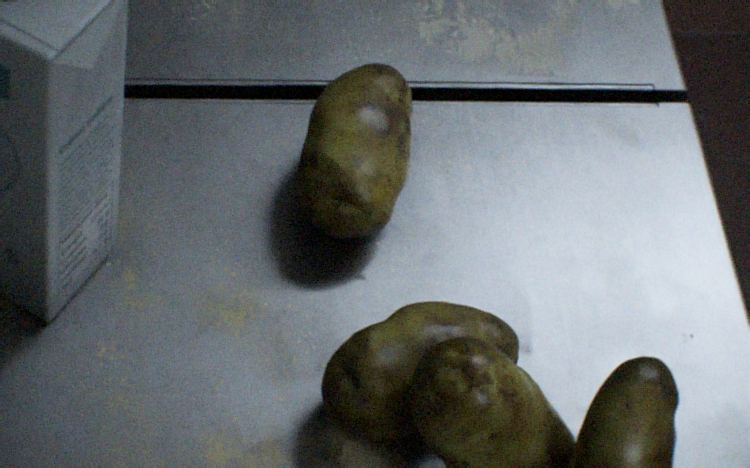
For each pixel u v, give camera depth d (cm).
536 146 106.6
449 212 102.8
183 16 109.0
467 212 103.0
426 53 109.8
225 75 106.6
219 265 98.6
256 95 107.2
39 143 84.2
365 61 108.7
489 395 86.9
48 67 80.2
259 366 95.1
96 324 95.3
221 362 95.0
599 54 111.7
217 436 92.3
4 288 94.6
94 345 94.5
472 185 104.2
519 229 102.8
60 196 87.9
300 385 94.8
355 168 97.5
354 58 108.7
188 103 105.0
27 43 80.1
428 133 106.1
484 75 109.4
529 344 98.2
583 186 105.3
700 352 99.4
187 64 106.7
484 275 100.5
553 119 108.0
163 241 99.0
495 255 101.5
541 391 90.3
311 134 99.6
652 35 113.2
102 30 82.9
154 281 97.4
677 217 104.8
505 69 109.9
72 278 94.6
